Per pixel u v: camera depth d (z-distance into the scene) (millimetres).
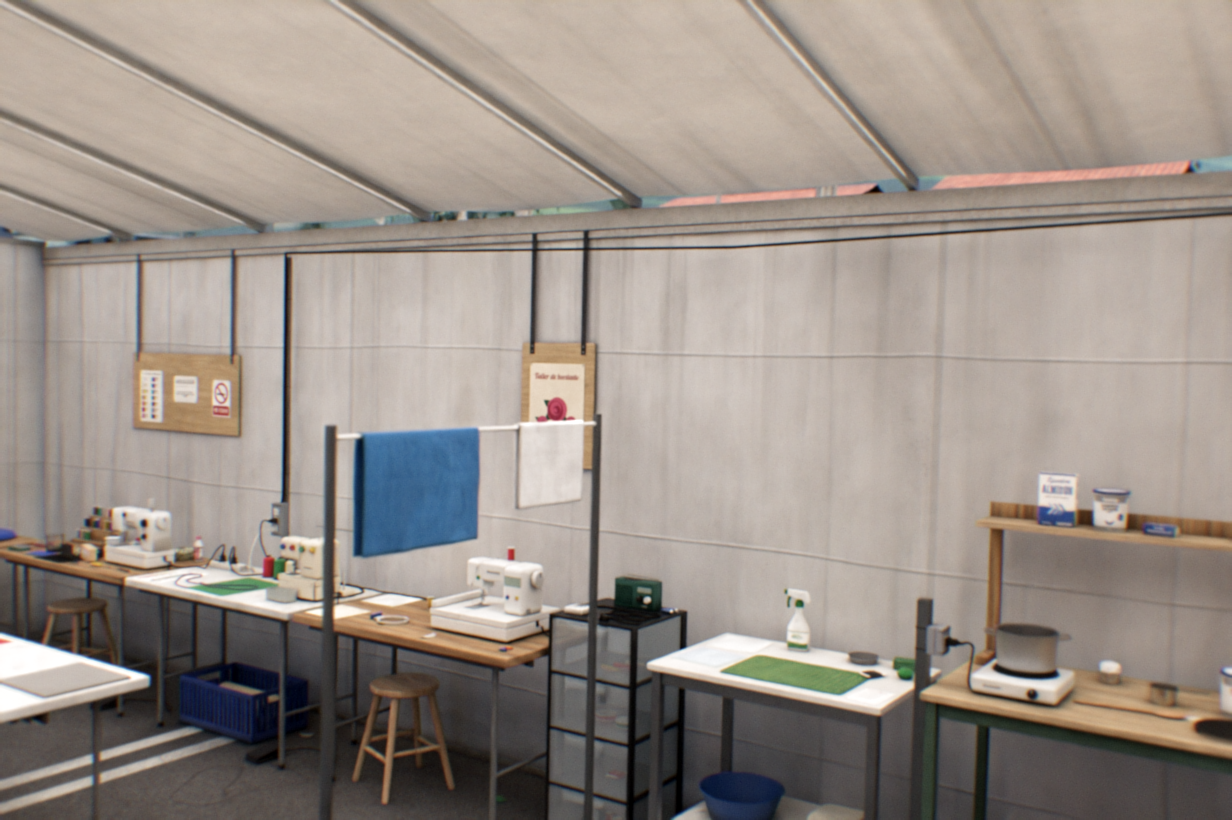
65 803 4695
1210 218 3610
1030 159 3843
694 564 4688
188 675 5772
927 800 3481
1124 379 3760
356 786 4957
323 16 3633
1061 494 3694
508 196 5024
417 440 2908
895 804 4232
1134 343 3741
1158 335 3702
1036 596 3933
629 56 3534
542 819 4650
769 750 4519
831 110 3738
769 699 3802
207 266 6395
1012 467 3970
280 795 4835
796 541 4430
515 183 4861
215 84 4331
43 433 7371
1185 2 2831
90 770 5069
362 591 5443
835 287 4316
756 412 4517
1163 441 3700
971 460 4051
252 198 5717
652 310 4770
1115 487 3781
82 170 5676
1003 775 4012
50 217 6734
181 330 6540
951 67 3309
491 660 4332
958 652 4092
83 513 7131
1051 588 3904
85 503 7116
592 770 3627
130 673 3968
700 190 4622
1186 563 3672
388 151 4724
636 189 4761
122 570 5814
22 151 5503
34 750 5304
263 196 5640
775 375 4465
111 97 4600
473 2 3363
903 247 4167
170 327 6597
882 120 3755
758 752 4546
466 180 4910
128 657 6876
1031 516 3852
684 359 4692
